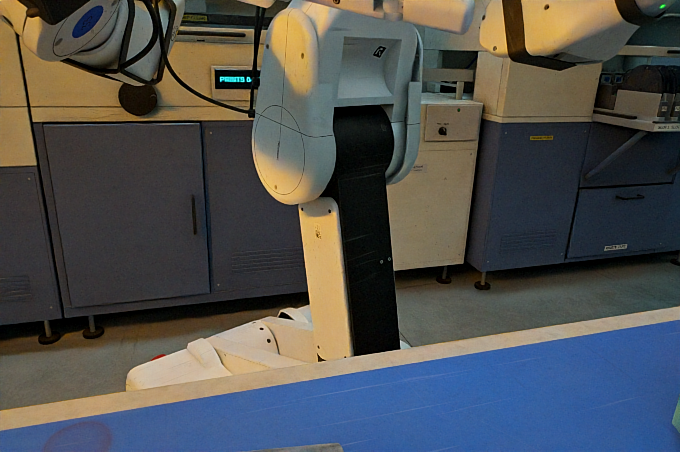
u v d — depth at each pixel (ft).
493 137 6.656
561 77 6.530
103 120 5.101
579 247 7.502
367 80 2.439
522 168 6.799
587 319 6.726
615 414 0.705
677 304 7.220
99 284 5.561
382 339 2.671
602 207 7.384
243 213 5.843
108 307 5.734
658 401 0.735
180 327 6.218
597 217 7.417
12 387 5.053
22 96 4.826
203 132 5.427
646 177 7.521
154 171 5.349
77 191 5.187
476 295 7.289
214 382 0.754
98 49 1.549
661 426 0.685
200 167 5.478
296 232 6.118
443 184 6.894
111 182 5.257
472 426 0.673
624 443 0.652
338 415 0.685
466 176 6.962
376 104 2.436
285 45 2.182
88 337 5.903
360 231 2.518
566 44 2.054
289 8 2.147
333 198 2.457
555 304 7.102
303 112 2.176
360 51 2.348
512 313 6.817
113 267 5.546
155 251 5.627
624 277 8.049
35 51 1.122
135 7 1.707
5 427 0.654
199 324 6.298
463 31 0.723
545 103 6.585
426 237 7.088
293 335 3.666
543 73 6.433
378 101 2.437
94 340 5.890
